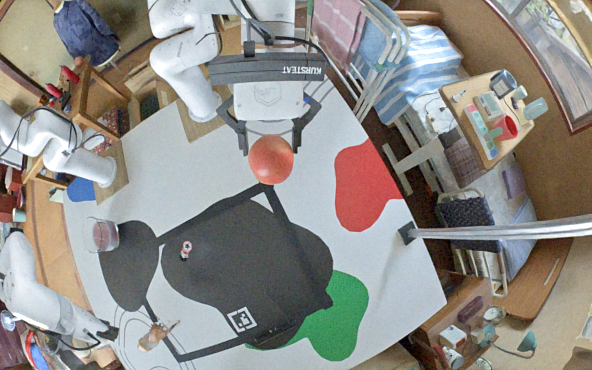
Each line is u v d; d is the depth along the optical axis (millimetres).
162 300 569
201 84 525
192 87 503
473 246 865
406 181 1308
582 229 86
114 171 615
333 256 613
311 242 618
